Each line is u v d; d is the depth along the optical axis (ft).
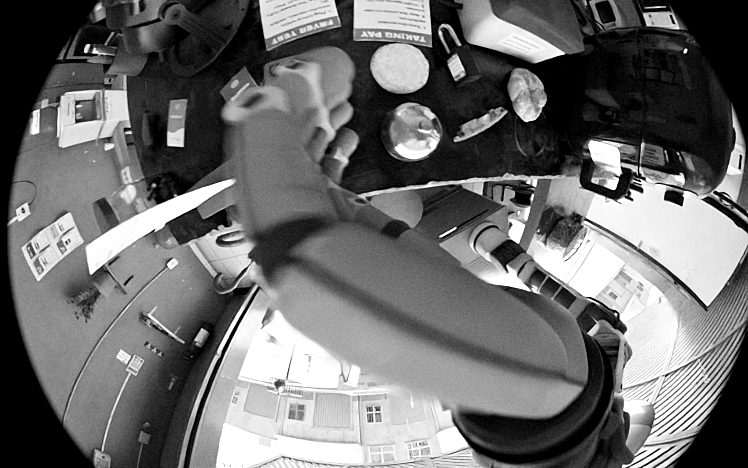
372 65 0.412
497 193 3.493
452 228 2.570
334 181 0.244
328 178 0.229
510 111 0.551
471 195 2.993
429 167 0.705
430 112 0.458
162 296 2.209
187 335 2.621
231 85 0.356
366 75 0.458
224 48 0.223
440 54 0.409
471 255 2.701
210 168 0.537
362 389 7.207
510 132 0.615
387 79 0.446
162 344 1.641
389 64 0.410
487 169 0.727
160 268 2.349
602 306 0.484
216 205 0.585
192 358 2.299
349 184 0.711
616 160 0.295
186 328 2.689
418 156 0.565
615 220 2.283
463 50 0.326
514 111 0.549
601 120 0.266
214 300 4.253
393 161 0.676
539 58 0.292
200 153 0.481
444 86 0.498
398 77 0.443
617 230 2.240
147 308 1.594
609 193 0.454
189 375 1.967
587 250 7.387
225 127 0.458
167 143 0.374
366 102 0.524
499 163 0.710
